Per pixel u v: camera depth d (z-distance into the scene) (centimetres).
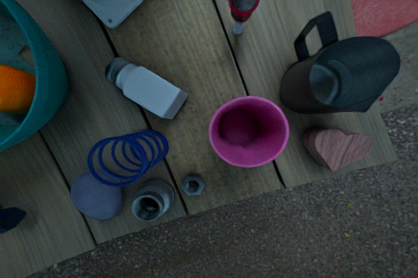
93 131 32.2
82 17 30.2
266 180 31.8
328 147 26.7
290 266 112.7
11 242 35.0
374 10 53.9
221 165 31.9
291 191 107.6
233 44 29.6
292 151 31.0
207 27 29.5
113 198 28.8
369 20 54.1
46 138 32.7
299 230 110.1
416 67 97.7
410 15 53.8
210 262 115.0
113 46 31.7
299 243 110.9
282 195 108.3
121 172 32.8
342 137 26.4
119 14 29.4
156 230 114.2
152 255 116.3
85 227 34.3
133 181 20.9
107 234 34.2
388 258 108.8
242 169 31.8
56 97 25.3
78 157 32.9
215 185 32.4
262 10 28.9
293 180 31.5
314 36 28.9
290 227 110.1
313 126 30.4
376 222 107.4
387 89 98.8
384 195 105.5
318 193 107.1
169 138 31.8
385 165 103.7
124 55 30.6
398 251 108.2
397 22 54.0
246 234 111.9
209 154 31.8
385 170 103.8
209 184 32.4
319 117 30.2
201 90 30.6
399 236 107.6
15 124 32.4
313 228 109.5
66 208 34.1
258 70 29.8
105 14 29.5
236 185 32.2
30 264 35.3
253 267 113.5
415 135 101.5
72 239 34.6
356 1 53.8
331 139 26.5
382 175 104.4
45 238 34.8
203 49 29.9
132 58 30.6
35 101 21.7
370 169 104.3
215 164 31.9
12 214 30.6
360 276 111.1
